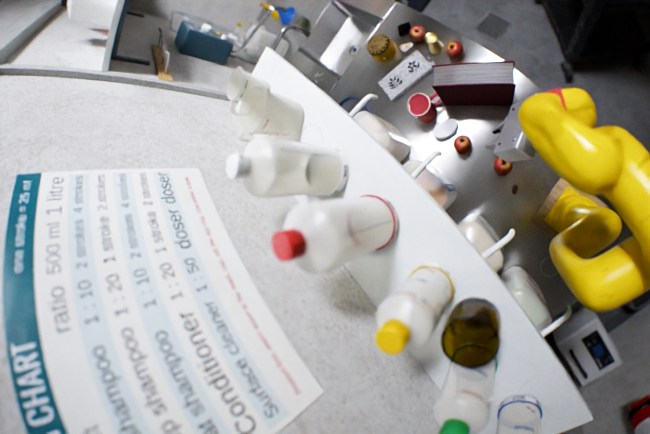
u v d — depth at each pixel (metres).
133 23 0.664
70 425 0.081
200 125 0.482
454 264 0.332
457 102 0.672
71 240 0.177
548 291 0.581
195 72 0.663
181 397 0.163
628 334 0.720
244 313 0.271
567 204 0.481
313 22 1.012
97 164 0.254
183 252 0.272
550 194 0.558
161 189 0.309
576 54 0.778
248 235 0.365
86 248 0.186
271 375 0.234
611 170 0.165
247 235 0.364
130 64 0.463
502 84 0.472
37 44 0.253
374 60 0.856
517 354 0.276
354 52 1.086
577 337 0.723
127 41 0.534
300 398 0.231
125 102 0.368
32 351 0.092
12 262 0.112
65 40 0.333
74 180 0.214
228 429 0.166
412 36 0.699
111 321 0.165
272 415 0.200
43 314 0.117
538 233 0.596
